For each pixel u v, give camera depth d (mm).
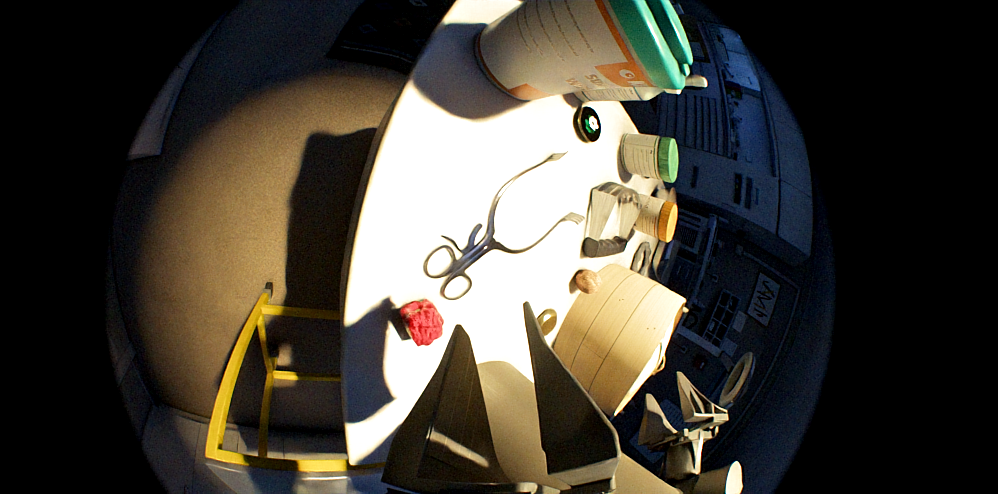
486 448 103
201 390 582
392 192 163
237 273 626
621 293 310
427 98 139
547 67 104
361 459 278
